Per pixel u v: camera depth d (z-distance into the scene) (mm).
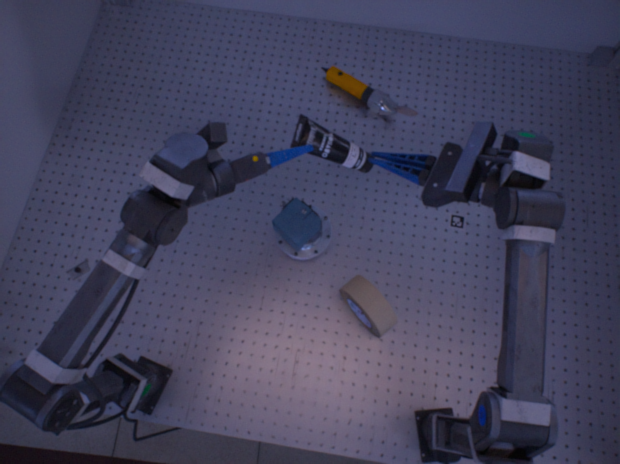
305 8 1304
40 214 1147
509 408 591
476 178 678
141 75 1276
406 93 1256
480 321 1061
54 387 613
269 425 992
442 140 1210
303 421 994
